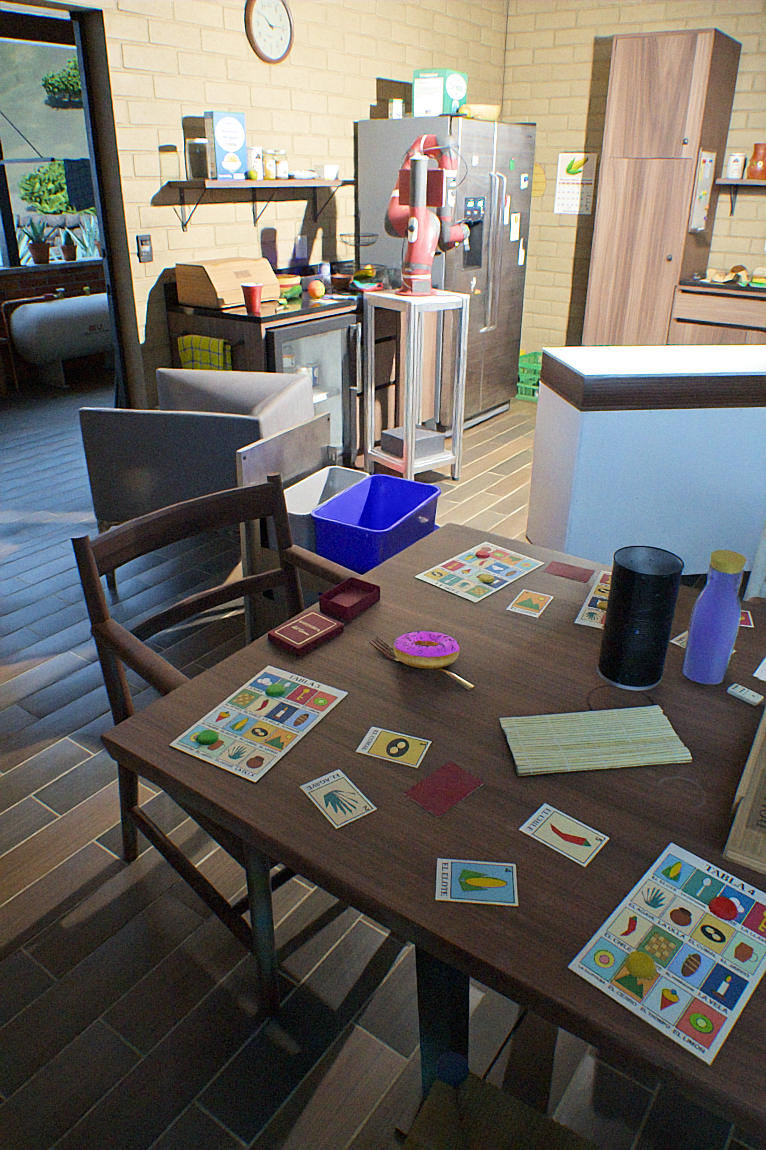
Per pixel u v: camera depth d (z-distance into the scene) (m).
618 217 4.859
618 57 4.524
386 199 4.469
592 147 5.381
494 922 0.836
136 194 3.436
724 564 1.143
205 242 3.817
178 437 2.774
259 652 1.311
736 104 4.789
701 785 1.026
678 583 1.155
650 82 4.477
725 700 1.194
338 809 0.986
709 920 0.833
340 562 2.417
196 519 1.753
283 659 1.292
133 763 1.092
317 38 4.036
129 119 3.308
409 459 3.976
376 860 0.913
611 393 2.736
